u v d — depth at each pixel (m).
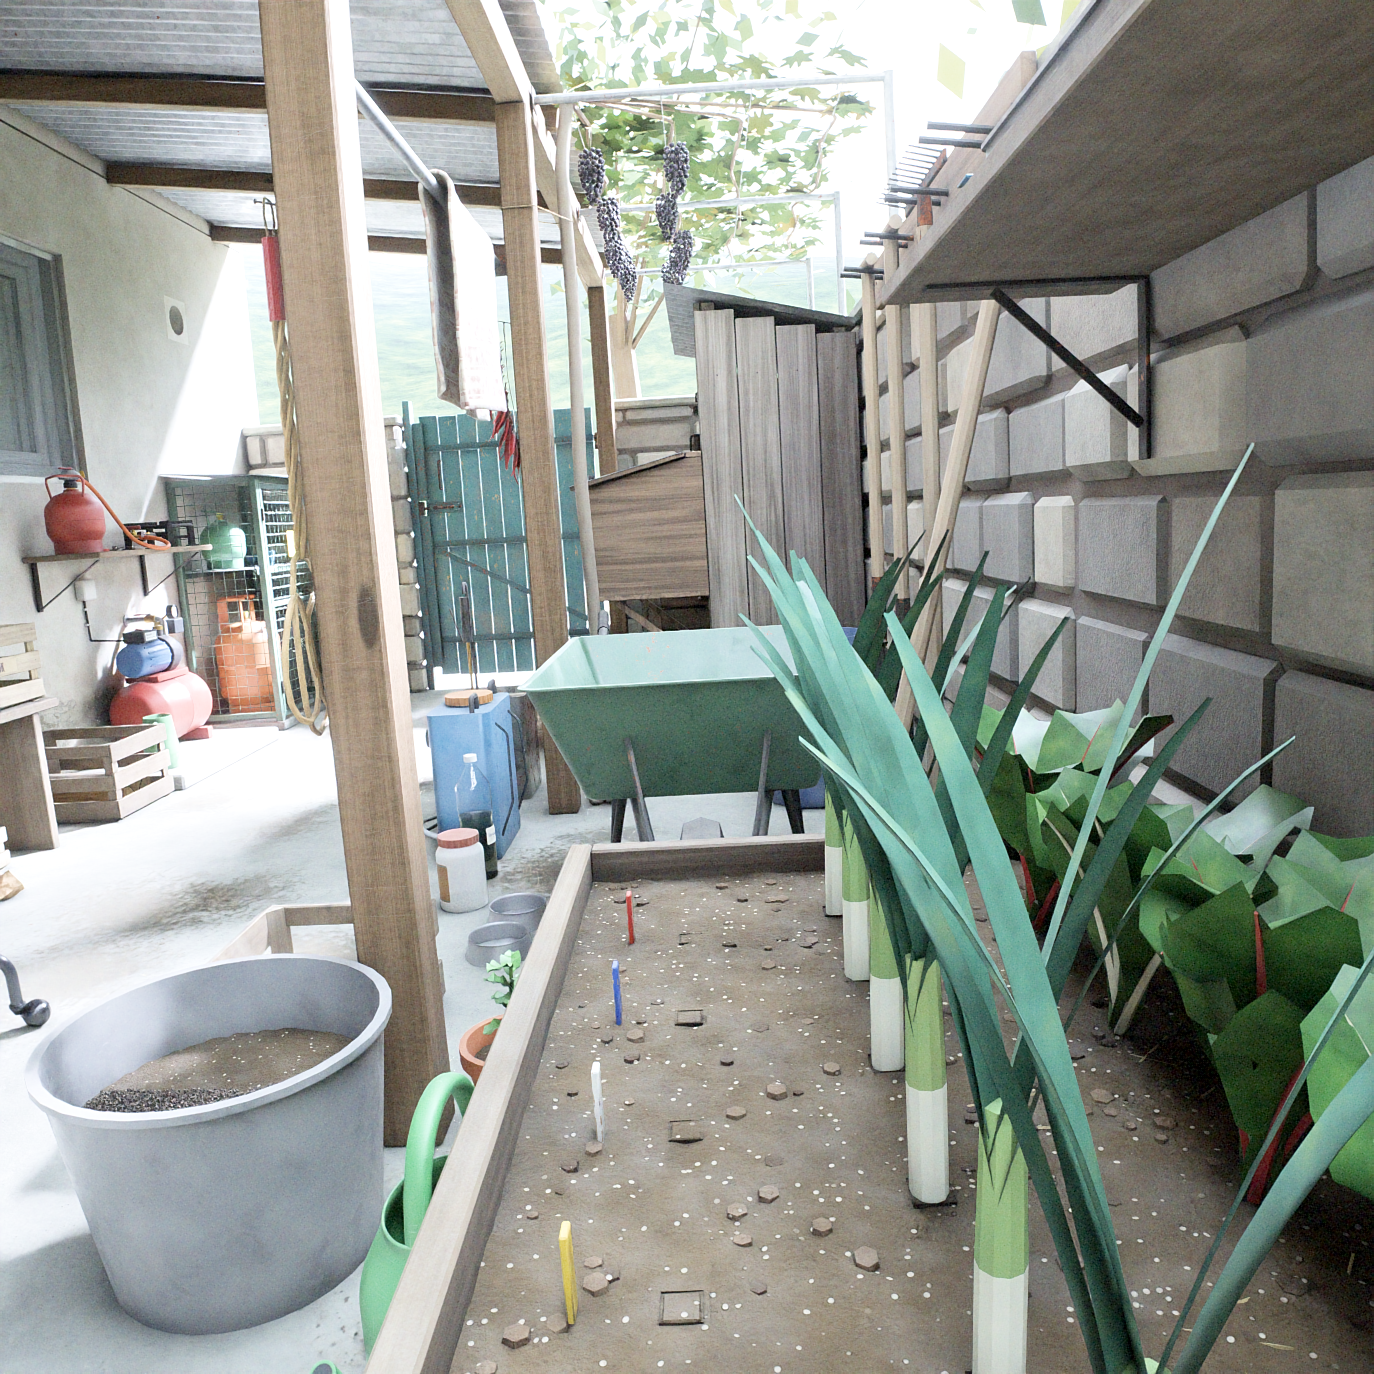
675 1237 0.667
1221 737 1.053
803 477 3.264
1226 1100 0.772
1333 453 0.843
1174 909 0.713
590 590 3.204
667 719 1.841
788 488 3.271
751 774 1.899
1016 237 0.936
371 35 2.889
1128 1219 0.652
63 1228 1.311
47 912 2.520
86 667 3.979
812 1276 0.621
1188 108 0.626
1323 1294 0.572
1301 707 0.885
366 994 1.360
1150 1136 0.739
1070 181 0.772
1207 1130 0.736
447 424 5.601
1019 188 0.785
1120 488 1.318
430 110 3.256
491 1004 1.913
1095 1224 0.336
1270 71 0.569
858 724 0.703
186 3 2.739
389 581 1.383
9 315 3.636
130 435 4.375
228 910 2.477
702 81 3.147
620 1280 0.630
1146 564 1.231
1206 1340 0.316
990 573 1.870
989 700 1.979
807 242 11.105
